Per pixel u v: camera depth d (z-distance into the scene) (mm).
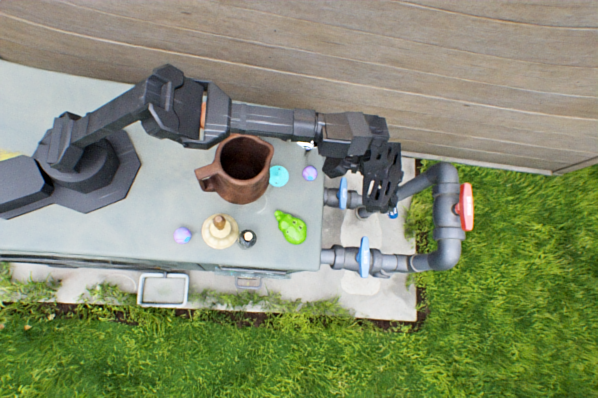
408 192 1233
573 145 1612
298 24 982
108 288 1391
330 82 1236
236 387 1421
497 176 1881
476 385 1639
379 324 1601
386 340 1601
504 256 1796
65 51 1172
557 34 980
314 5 912
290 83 1256
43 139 696
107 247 780
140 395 1381
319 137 564
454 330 1645
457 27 957
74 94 831
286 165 894
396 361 1591
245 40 1059
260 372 1465
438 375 1615
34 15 1041
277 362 1497
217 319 1480
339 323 1570
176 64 1193
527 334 1735
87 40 1108
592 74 1143
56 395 1335
